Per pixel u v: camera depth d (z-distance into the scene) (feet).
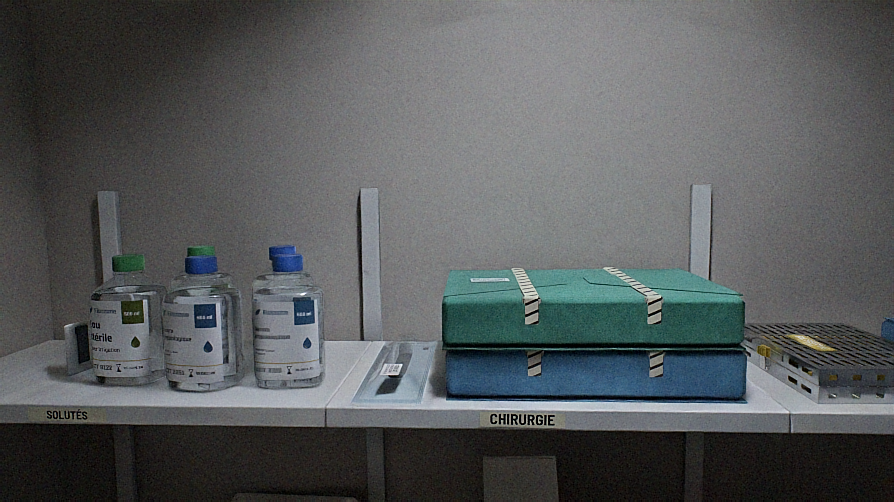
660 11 2.758
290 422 2.081
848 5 2.708
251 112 2.914
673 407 2.027
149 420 2.111
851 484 2.911
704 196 2.783
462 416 2.042
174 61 2.913
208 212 2.973
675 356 2.056
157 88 2.930
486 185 2.880
